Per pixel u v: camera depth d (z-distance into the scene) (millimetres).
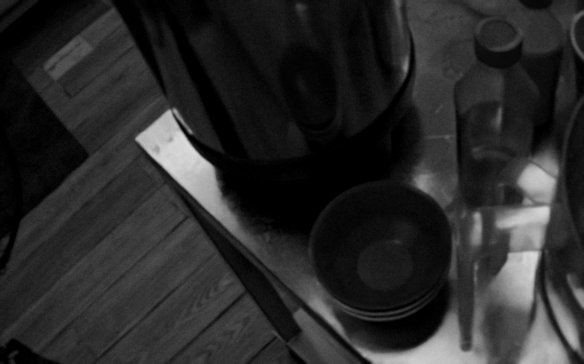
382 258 519
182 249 1552
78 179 1758
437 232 488
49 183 1772
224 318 1426
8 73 2123
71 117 1907
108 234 1628
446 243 468
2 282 1623
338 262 514
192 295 1476
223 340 1396
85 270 1582
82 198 1716
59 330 1500
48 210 1723
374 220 527
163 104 1837
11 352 617
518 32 385
